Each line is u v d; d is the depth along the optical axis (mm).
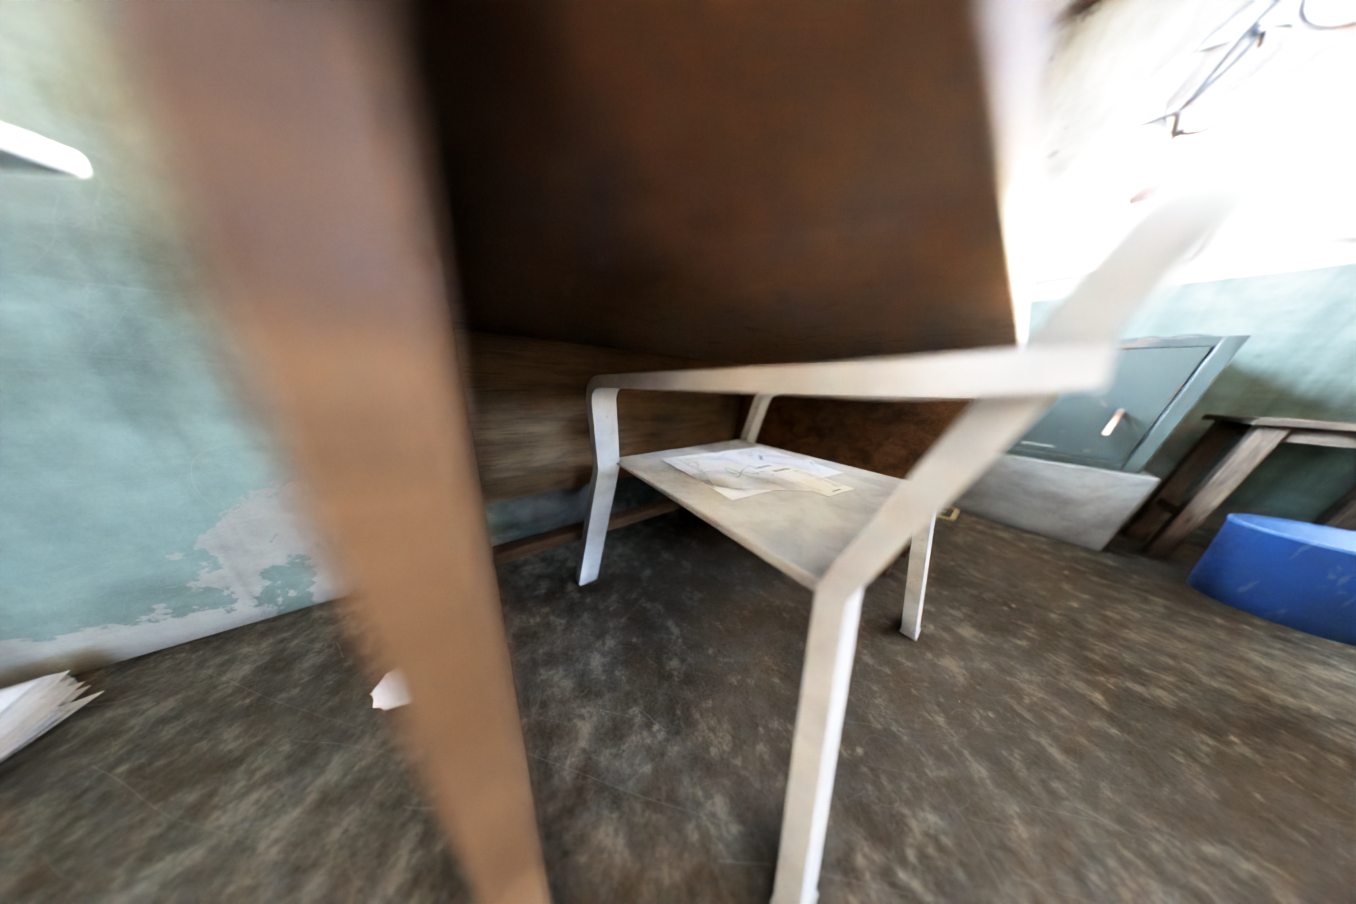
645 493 977
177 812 284
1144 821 314
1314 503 814
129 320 337
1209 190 94
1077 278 1069
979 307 209
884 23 51
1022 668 485
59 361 320
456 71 63
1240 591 654
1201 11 842
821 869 271
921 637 535
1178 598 684
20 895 237
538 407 588
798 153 80
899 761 354
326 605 535
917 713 408
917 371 124
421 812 293
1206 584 701
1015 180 89
